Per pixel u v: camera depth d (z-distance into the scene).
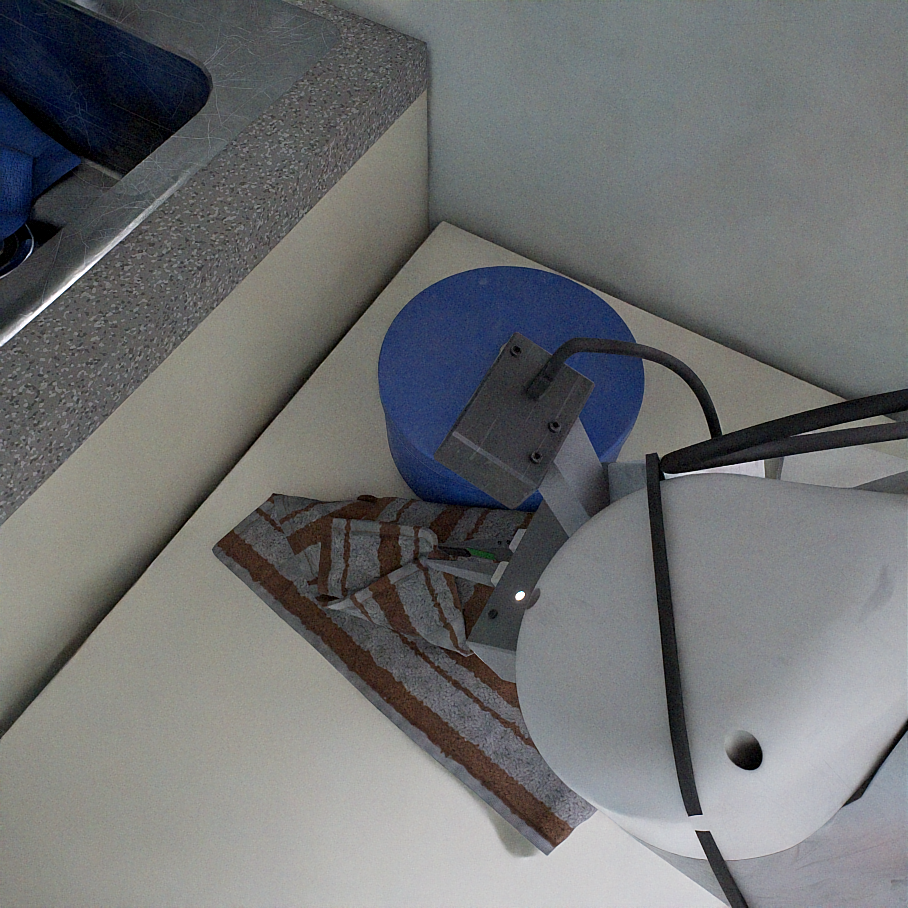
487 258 0.758
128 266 0.522
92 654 0.566
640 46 0.564
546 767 0.523
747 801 0.171
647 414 0.673
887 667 0.168
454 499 0.587
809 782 0.171
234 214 0.547
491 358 0.589
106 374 0.491
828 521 0.189
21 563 0.505
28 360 0.484
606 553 0.226
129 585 0.630
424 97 0.682
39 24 0.697
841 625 0.173
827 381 0.709
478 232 0.802
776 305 0.674
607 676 0.201
